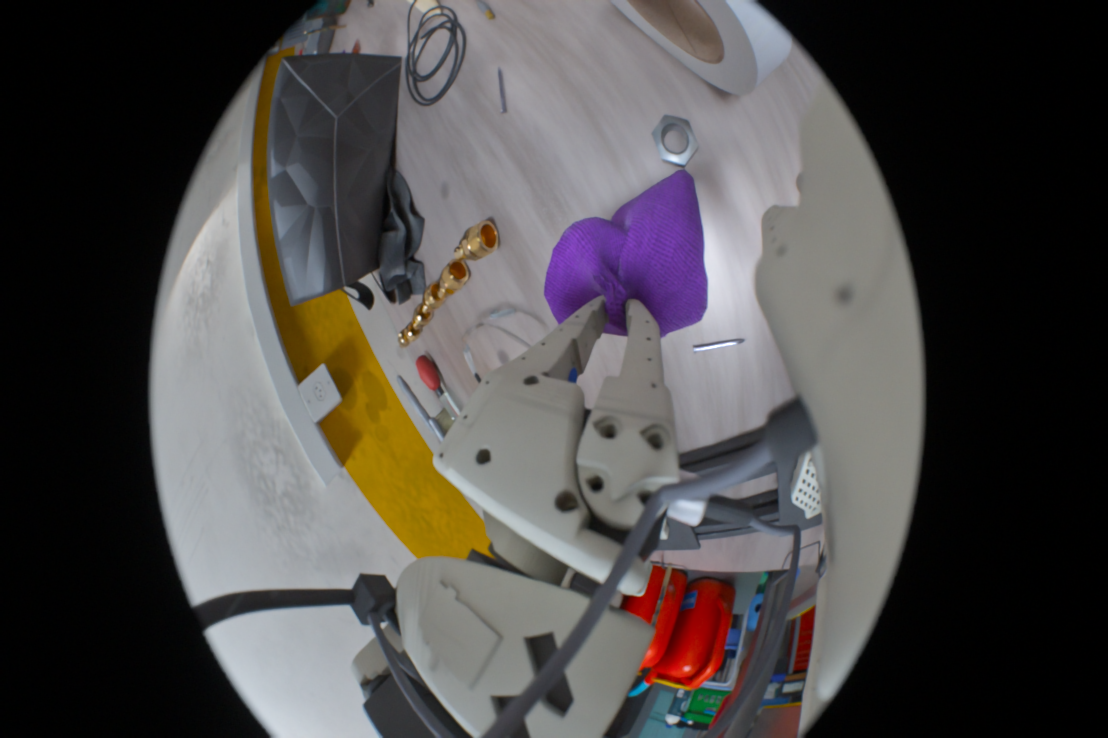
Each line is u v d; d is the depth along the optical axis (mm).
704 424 200
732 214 104
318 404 354
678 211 78
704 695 443
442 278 272
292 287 181
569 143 143
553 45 89
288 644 152
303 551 285
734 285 128
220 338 161
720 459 182
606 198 156
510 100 138
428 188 245
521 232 216
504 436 50
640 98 94
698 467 201
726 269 127
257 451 243
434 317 391
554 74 109
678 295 96
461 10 71
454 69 128
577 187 163
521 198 195
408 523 496
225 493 143
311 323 376
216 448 139
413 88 156
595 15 57
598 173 147
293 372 327
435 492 564
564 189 170
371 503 441
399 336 458
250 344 242
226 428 174
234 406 199
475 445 51
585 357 97
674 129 93
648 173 127
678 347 184
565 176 162
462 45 104
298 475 319
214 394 146
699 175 105
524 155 168
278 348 288
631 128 113
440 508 565
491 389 73
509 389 59
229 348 188
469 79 134
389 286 331
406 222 301
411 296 406
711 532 224
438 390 480
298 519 296
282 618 174
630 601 507
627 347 76
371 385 485
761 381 142
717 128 76
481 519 645
